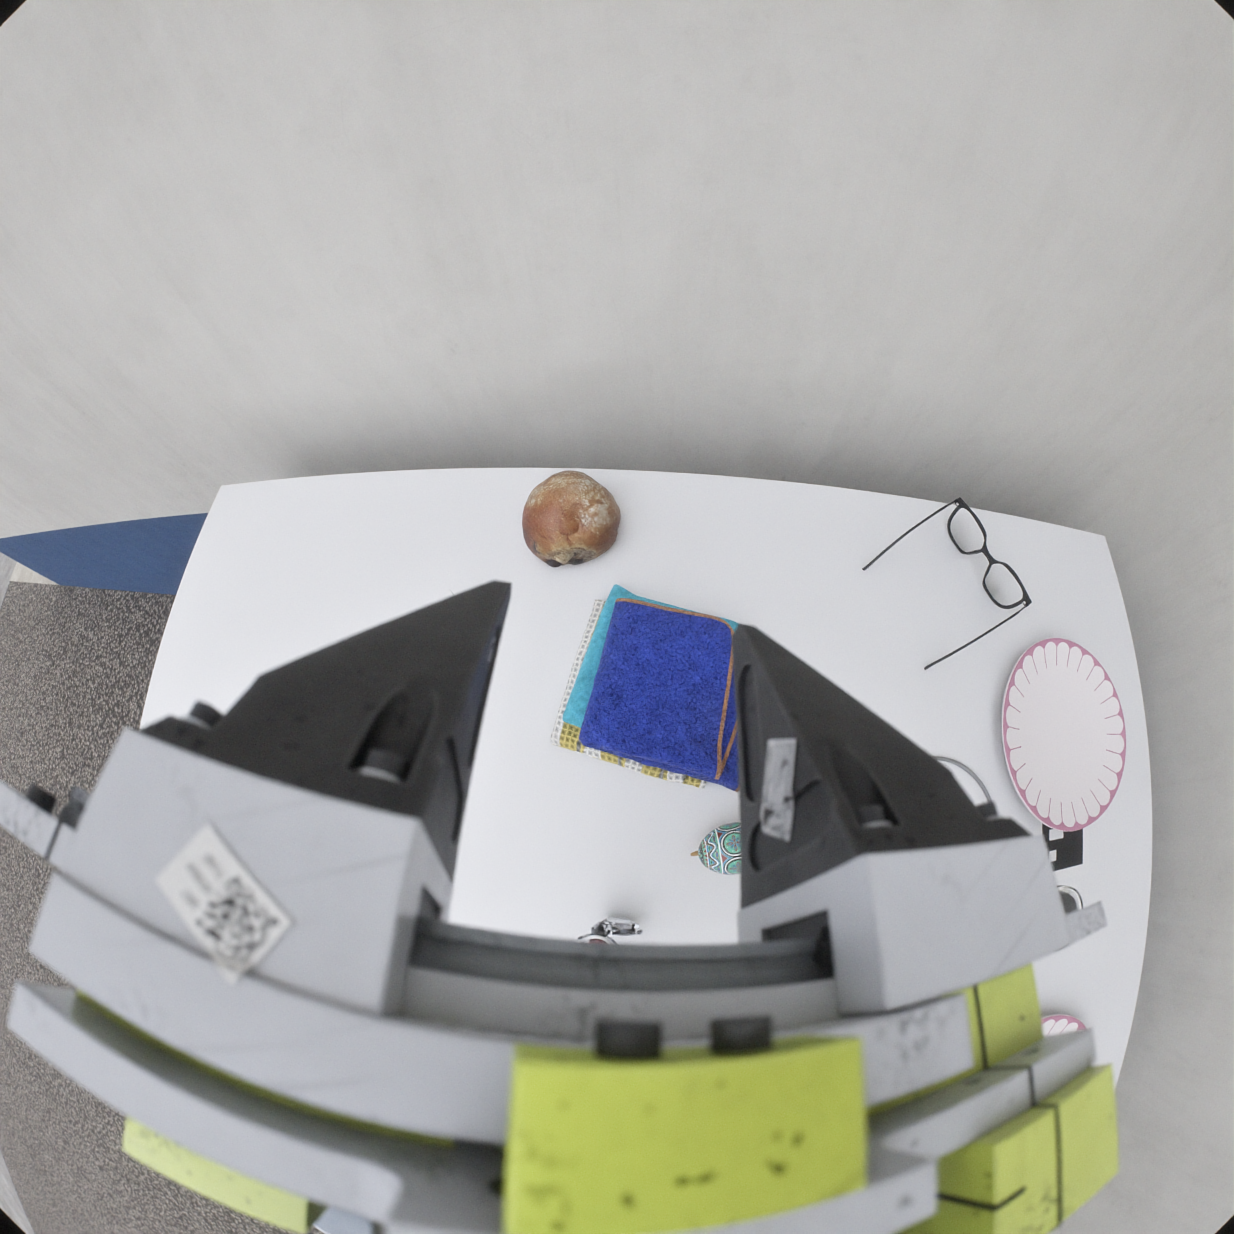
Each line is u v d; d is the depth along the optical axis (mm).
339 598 493
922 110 187
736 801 398
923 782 68
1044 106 137
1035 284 289
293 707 54
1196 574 372
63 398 451
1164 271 198
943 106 177
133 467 681
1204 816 307
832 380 483
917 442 546
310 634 480
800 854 65
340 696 59
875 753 73
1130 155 128
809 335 431
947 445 537
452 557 501
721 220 326
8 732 1347
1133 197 159
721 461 653
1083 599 437
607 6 156
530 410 589
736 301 408
